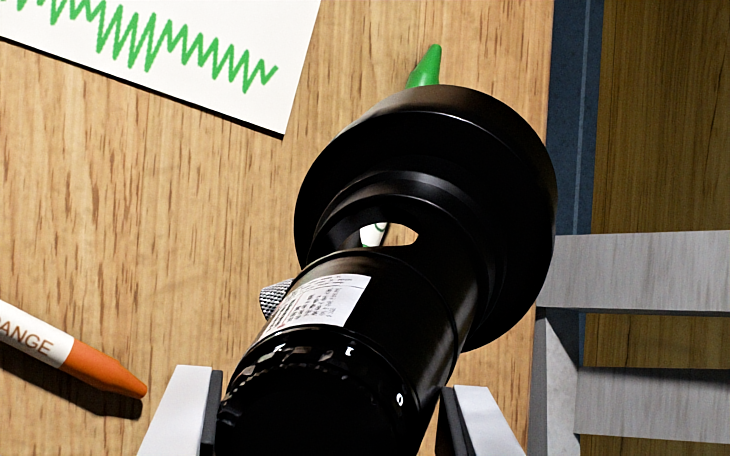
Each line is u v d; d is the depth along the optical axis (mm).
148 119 573
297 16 595
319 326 271
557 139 1506
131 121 571
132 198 570
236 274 584
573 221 1509
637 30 1546
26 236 555
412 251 308
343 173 361
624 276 780
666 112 1555
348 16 604
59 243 559
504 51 630
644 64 1548
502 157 354
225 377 581
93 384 554
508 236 358
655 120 1550
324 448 261
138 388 559
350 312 277
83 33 564
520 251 359
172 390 274
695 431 764
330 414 260
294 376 260
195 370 287
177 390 274
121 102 569
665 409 782
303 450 262
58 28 560
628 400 804
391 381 269
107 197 566
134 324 568
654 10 1554
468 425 269
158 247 573
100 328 564
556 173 1504
